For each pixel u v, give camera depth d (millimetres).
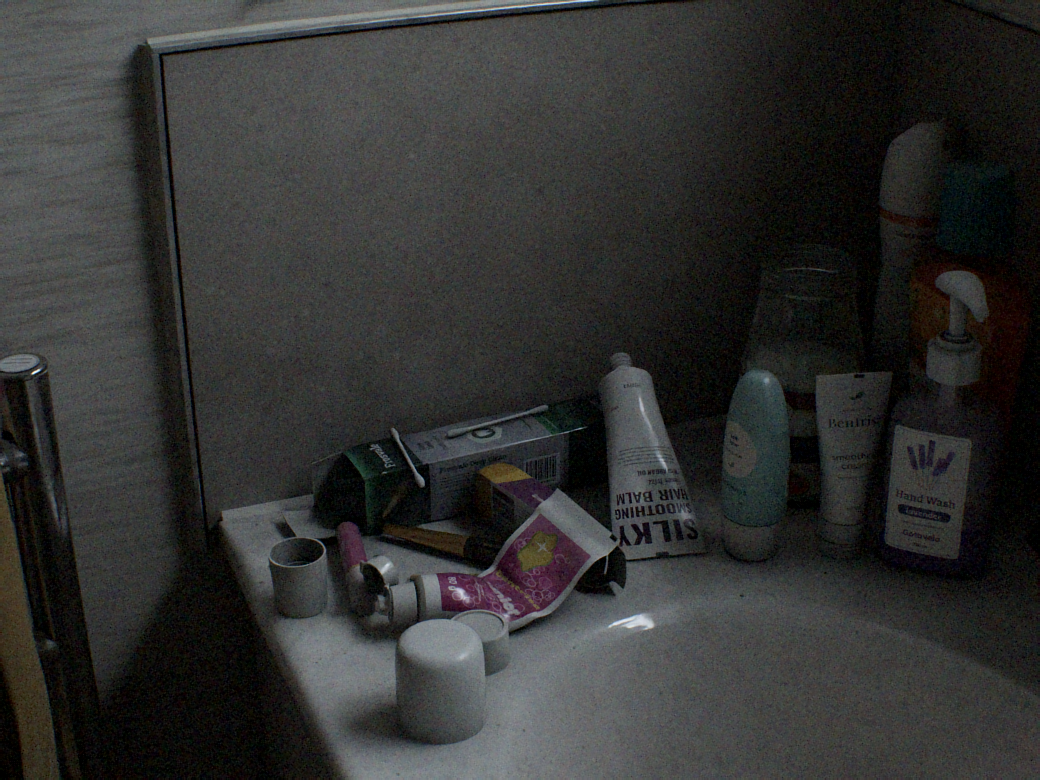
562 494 960
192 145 948
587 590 965
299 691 884
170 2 920
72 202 944
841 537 984
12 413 876
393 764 819
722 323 1133
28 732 905
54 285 959
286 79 954
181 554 1059
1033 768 843
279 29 943
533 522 956
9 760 909
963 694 883
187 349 1000
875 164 1130
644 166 1064
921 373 1014
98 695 1076
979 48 1012
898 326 1066
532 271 1063
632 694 926
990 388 968
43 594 923
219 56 934
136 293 981
